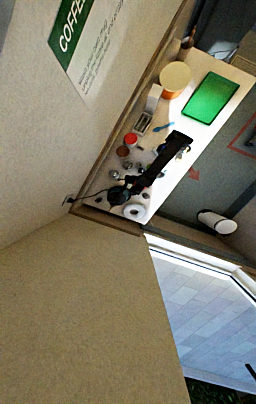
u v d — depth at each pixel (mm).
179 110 772
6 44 164
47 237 558
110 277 474
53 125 312
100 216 1019
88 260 516
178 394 256
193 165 1707
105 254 591
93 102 404
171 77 656
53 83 251
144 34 439
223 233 1523
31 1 162
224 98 746
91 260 522
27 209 421
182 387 267
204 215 1774
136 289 465
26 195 375
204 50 1176
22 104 223
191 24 1151
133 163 871
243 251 1440
